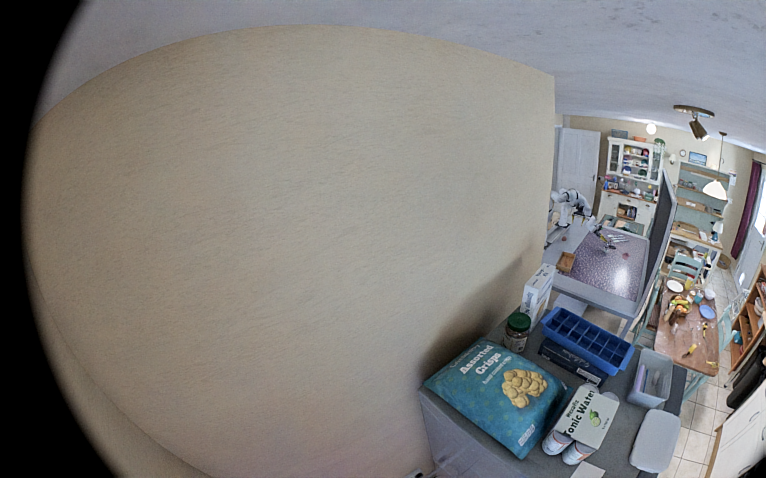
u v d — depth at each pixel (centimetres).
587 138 461.8
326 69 30.6
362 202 40.7
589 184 487.6
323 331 40.8
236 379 29.7
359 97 35.4
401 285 51.1
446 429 49.0
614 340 51.0
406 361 58.9
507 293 87.0
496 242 71.8
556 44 39.7
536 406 39.1
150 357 17.7
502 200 68.4
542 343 58.1
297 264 35.3
